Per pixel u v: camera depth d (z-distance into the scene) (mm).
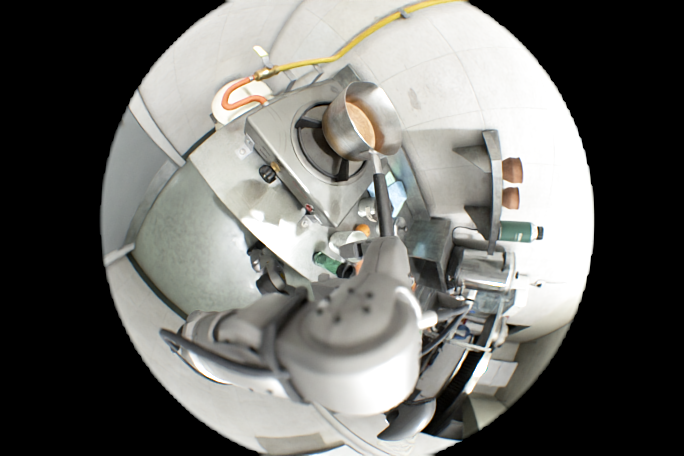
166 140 291
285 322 53
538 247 319
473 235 637
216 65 227
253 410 242
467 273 559
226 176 273
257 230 331
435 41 164
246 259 996
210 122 586
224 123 451
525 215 335
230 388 312
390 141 304
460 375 1523
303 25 237
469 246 707
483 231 428
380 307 51
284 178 312
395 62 299
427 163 552
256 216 329
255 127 222
